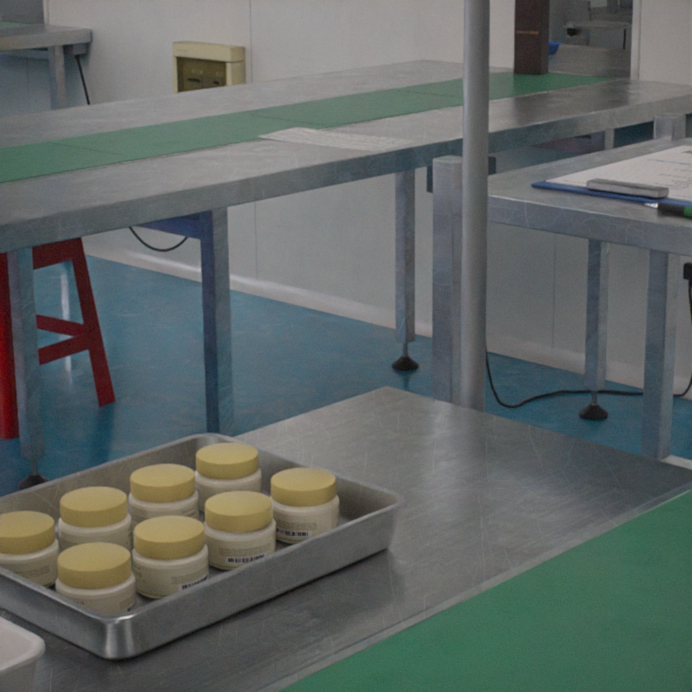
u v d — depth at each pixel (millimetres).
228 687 1103
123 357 4556
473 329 1664
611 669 1117
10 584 1191
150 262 5573
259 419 4038
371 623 1193
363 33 4705
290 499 1312
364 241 4874
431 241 4691
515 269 4501
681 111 3832
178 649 1157
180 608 1157
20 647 1093
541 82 4056
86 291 4084
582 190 1781
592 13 5796
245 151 3144
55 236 2610
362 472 1488
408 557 1306
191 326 4853
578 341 4403
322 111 3622
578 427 3956
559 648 1148
